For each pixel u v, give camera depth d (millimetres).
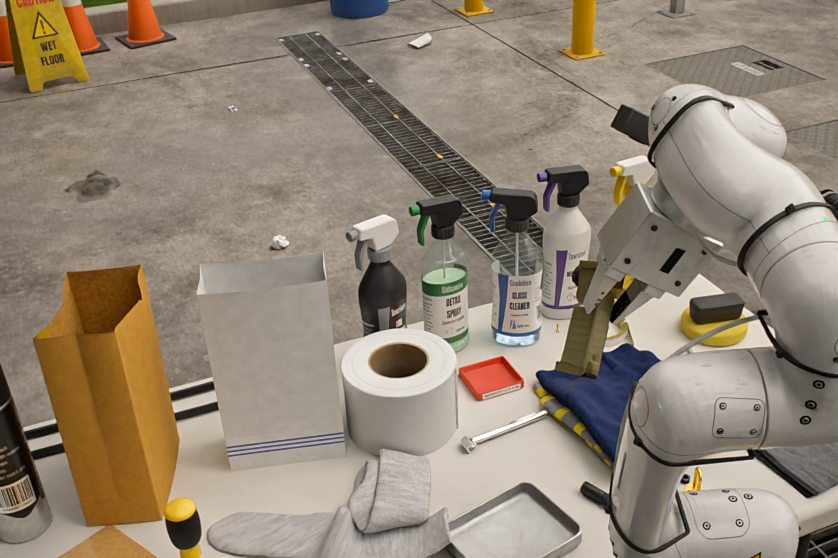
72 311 1173
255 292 1205
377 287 1328
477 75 4735
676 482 768
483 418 1327
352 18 5690
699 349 1443
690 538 858
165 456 1208
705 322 1457
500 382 1390
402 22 5572
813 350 686
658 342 1463
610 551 1112
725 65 4705
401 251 3254
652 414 737
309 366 1187
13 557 1144
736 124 831
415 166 3841
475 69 4812
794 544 874
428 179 3763
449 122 4229
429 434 1253
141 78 4910
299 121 4314
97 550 1144
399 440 1245
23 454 1121
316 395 1212
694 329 1453
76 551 1144
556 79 4633
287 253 3273
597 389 1322
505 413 1334
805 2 5563
